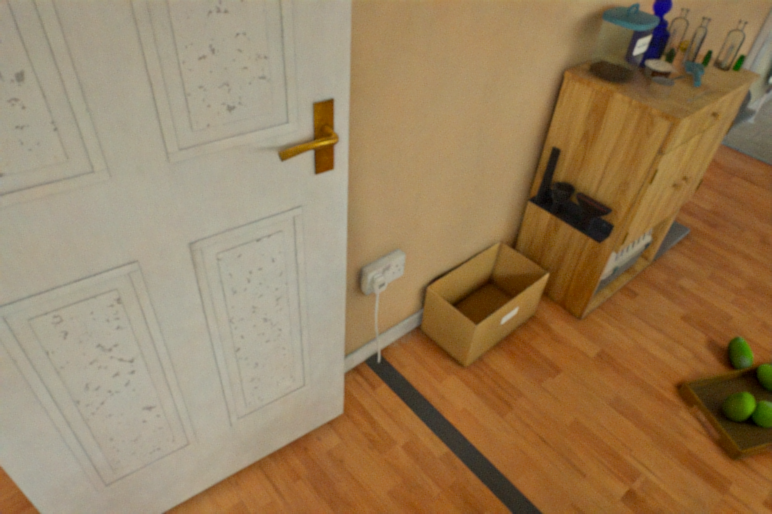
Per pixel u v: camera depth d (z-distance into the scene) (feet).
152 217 2.963
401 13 3.765
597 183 5.818
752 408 5.539
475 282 6.862
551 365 6.233
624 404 5.898
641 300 7.133
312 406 5.126
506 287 6.993
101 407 3.558
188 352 3.738
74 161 2.550
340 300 4.403
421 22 3.936
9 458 3.369
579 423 5.685
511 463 5.301
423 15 3.912
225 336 3.860
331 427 5.468
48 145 2.437
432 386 5.914
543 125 5.995
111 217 2.824
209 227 3.223
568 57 5.561
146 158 2.746
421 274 6.002
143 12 2.343
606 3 5.479
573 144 5.852
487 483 5.122
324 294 4.236
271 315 4.006
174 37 2.482
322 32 2.905
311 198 3.562
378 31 3.716
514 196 6.476
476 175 5.626
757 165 10.013
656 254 7.726
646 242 7.221
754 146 10.565
